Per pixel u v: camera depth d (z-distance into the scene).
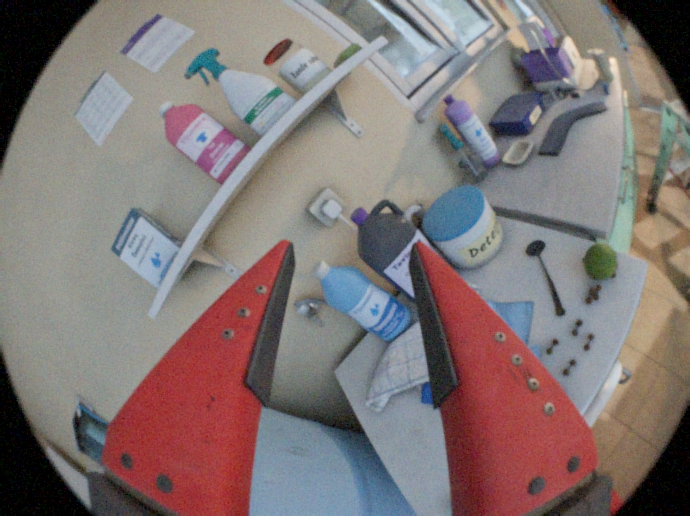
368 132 0.600
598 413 0.260
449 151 0.699
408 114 0.621
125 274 0.463
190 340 0.056
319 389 0.772
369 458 0.514
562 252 0.381
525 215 0.506
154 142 0.416
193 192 0.492
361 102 0.569
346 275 0.505
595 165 0.367
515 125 0.617
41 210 0.270
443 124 0.608
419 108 0.667
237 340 0.058
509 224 0.527
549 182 0.471
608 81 0.356
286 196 0.577
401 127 0.626
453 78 0.650
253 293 0.072
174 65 0.366
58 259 0.342
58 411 0.333
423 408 0.424
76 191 0.339
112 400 0.493
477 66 0.647
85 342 0.426
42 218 0.278
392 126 0.616
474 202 0.485
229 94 0.355
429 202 0.721
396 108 0.604
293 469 0.351
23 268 0.240
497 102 0.717
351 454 0.488
